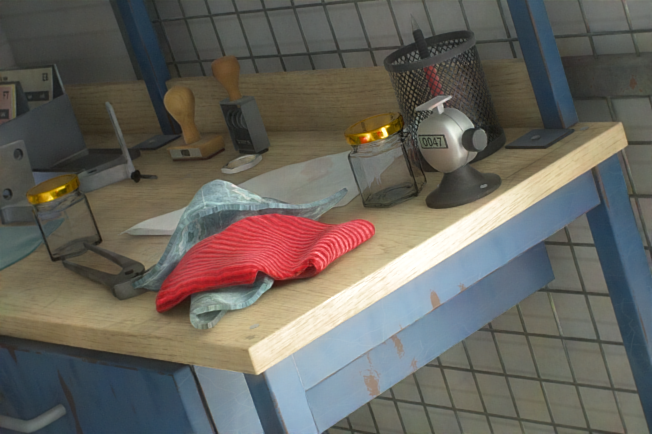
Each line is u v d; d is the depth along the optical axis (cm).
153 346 147.3
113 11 218.4
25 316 162.7
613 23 167.3
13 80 222.4
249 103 188.4
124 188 194.9
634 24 165.5
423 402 207.2
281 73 192.8
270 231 152.6
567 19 171.4
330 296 141.7
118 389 153.0
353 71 182.9
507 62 166.2
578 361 190.1
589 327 186.7
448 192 153.6
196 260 150.6
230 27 211.3
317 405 153.9
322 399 154.2
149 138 212.0
